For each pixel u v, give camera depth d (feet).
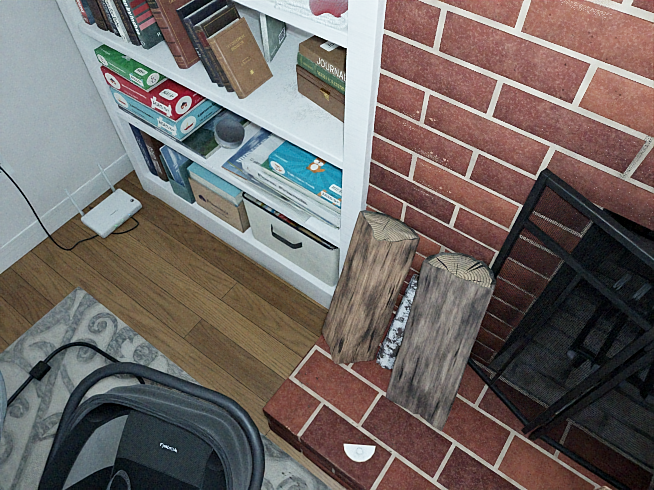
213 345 4.852
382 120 2.793
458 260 3.118
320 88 3.357
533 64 2.030
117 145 5.810
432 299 3.205
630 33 1.732
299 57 3.326
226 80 3.481
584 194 2.316
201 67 3.754
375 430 3.756
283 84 3.638
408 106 2.605
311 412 3.830
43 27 4.419
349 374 4.007
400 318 3.691
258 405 4.518
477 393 3.919
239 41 3.385
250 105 3.503
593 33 1.807
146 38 3.810
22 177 4.989
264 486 4.100
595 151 2.130
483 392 3.936
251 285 5.242
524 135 2.306
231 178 4.358
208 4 3.416
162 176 5.527
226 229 5.246
